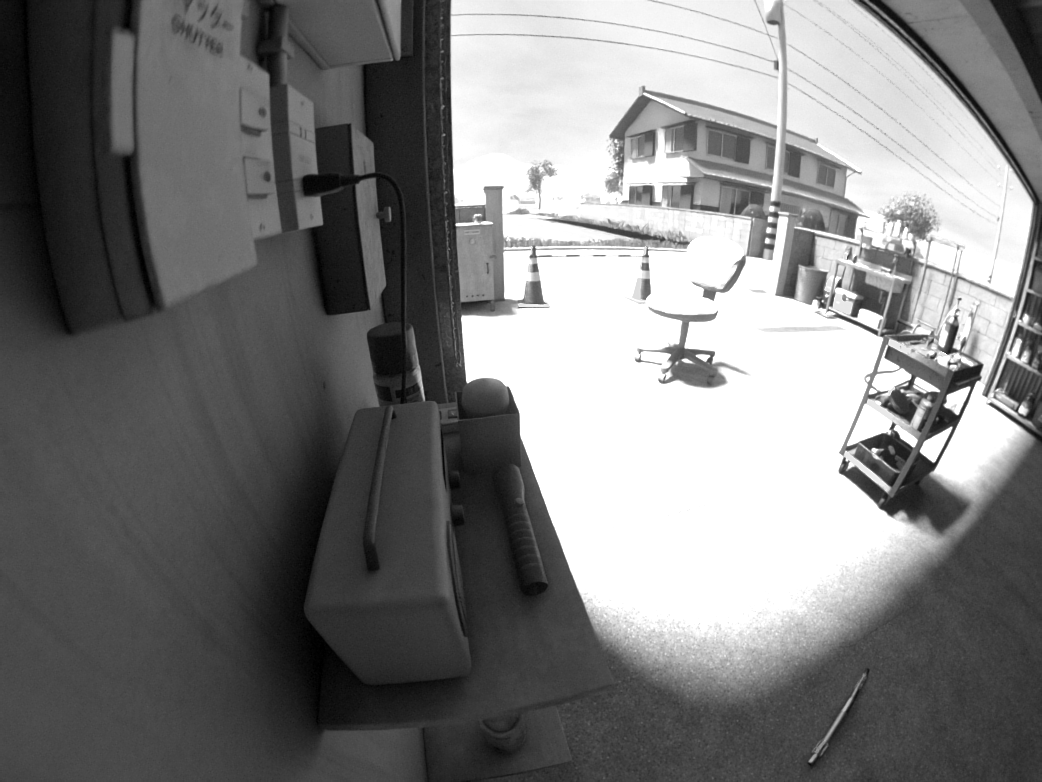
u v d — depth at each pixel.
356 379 0.538
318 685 0.227
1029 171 1.022
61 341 0.072
